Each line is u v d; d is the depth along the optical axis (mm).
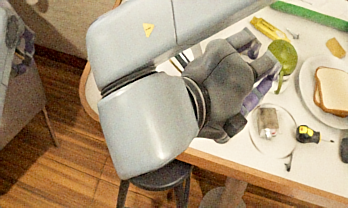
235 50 445
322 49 978
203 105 405
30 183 1515
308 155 816
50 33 1700
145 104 334
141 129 331
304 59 955
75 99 1735
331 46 968
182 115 370
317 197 768
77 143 1624
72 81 1784
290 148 822
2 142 1235
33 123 1657
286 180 775
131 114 331
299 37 993
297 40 986
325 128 854
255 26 984
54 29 1669
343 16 965
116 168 356
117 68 337
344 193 774
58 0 1519
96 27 341
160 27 317
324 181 786
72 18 1577
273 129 810
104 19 338
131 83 334
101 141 1643
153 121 335
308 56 961
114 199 1512
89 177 1551
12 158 1564
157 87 345
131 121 331
